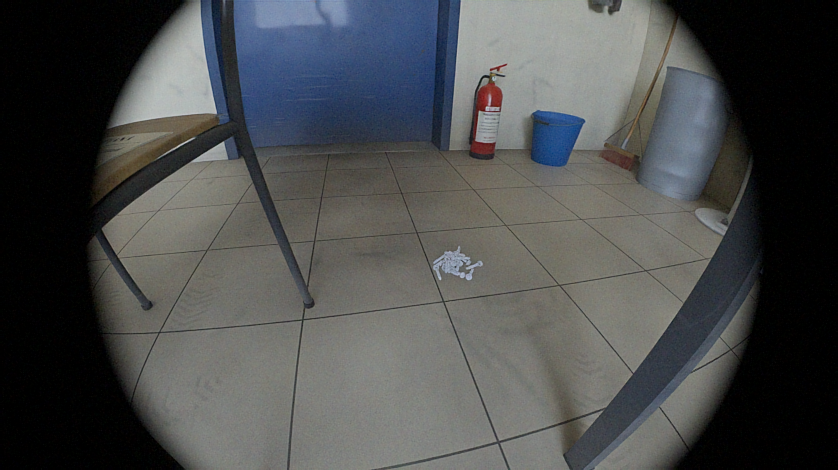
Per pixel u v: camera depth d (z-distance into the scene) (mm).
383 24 1545
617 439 328
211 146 315
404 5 1514
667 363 259
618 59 1752
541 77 1726
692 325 233
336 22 1488
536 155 1704
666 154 1350
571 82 1780
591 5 1536
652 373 276
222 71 1355
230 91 368
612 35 1658
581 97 1849
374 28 1547
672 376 252
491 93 1523
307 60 1558
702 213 1210
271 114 1663
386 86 1730
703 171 1288
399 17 1542
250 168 434
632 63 1784
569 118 1709
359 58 1615
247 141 408
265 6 1361
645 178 1493
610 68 1777
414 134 1925
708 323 218
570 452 411
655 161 1415
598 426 354
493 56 1605
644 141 1873
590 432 369
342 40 1544
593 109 1914
